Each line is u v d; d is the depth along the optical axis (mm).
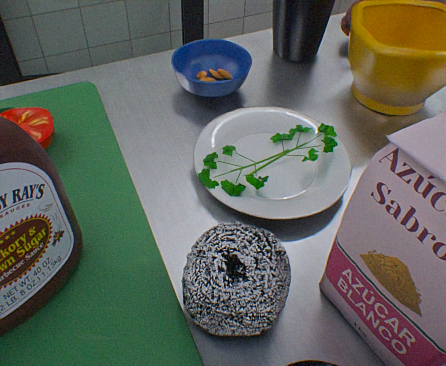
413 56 422
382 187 236
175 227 386
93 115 480
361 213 257
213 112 505
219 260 295
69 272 319
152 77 557
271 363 302
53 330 305
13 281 273
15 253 265
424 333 248
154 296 324
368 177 243
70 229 310
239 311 282
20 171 250
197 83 484
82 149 440
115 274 338
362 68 471
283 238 377
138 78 555
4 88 539
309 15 522
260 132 470
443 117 235
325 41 624
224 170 428
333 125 488
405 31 523
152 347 297
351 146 463
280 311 299
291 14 527
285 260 308
